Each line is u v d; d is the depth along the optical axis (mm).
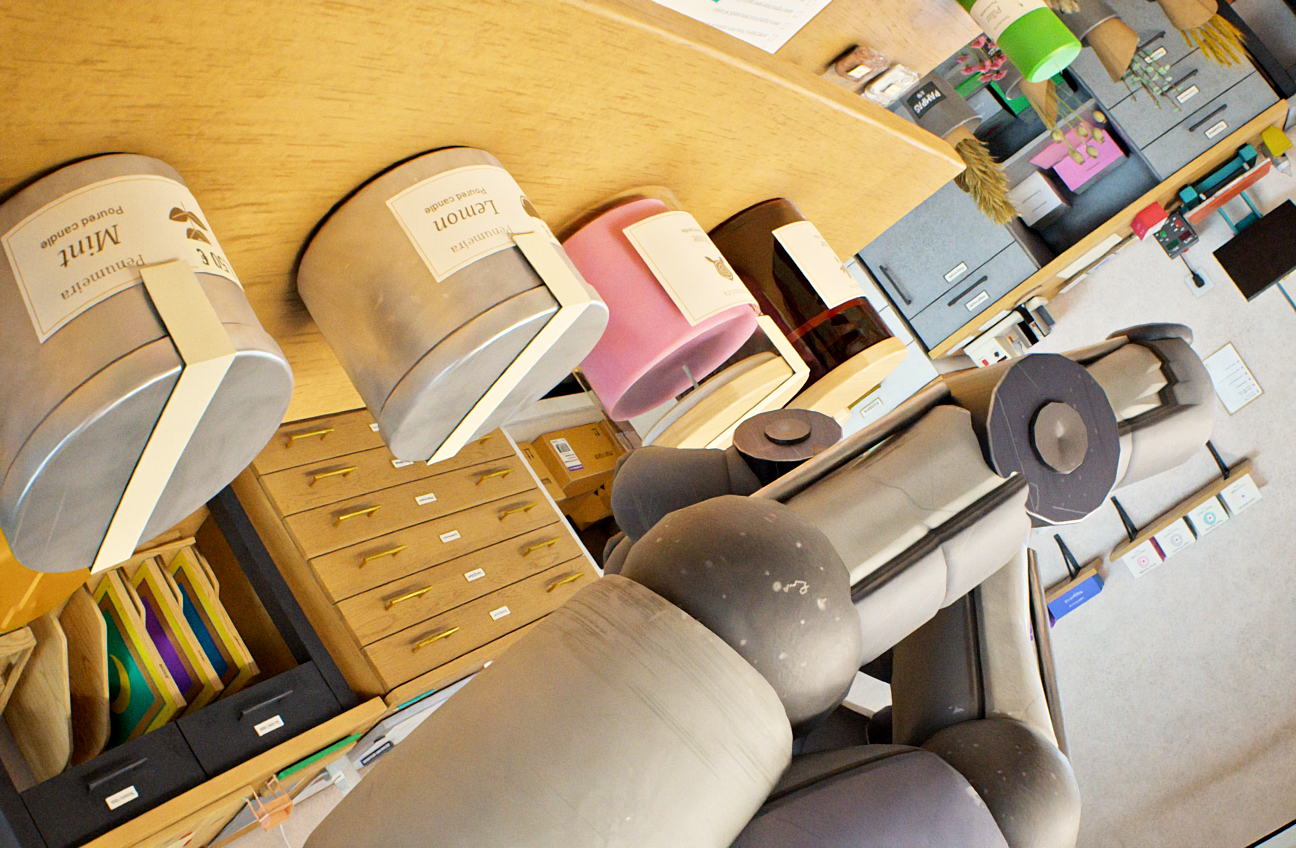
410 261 285
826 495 103
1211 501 3878
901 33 1015
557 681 87
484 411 330
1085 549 4255
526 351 307
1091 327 4019
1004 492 104
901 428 110
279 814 2269
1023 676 111
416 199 287
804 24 877
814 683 95
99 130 187
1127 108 3125
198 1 174
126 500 215
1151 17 2996
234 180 243
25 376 179
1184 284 3836
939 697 107
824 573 96
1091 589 4116
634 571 97
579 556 3424
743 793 88
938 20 1030
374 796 85
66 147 184
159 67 184
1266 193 3610
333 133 255
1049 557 4319
